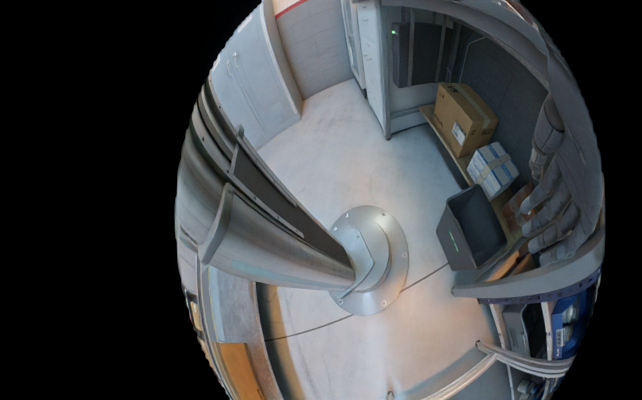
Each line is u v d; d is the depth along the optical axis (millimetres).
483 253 694
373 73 838
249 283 562
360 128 1221
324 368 616
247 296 535
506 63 441
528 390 279
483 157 633
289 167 1111
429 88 936
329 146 1161
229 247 105
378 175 1033
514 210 591
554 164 75
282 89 991
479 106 646
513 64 403
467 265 581
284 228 225
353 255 688
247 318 490
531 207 122
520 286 267
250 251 139
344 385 585
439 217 911
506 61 434
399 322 714
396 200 960
